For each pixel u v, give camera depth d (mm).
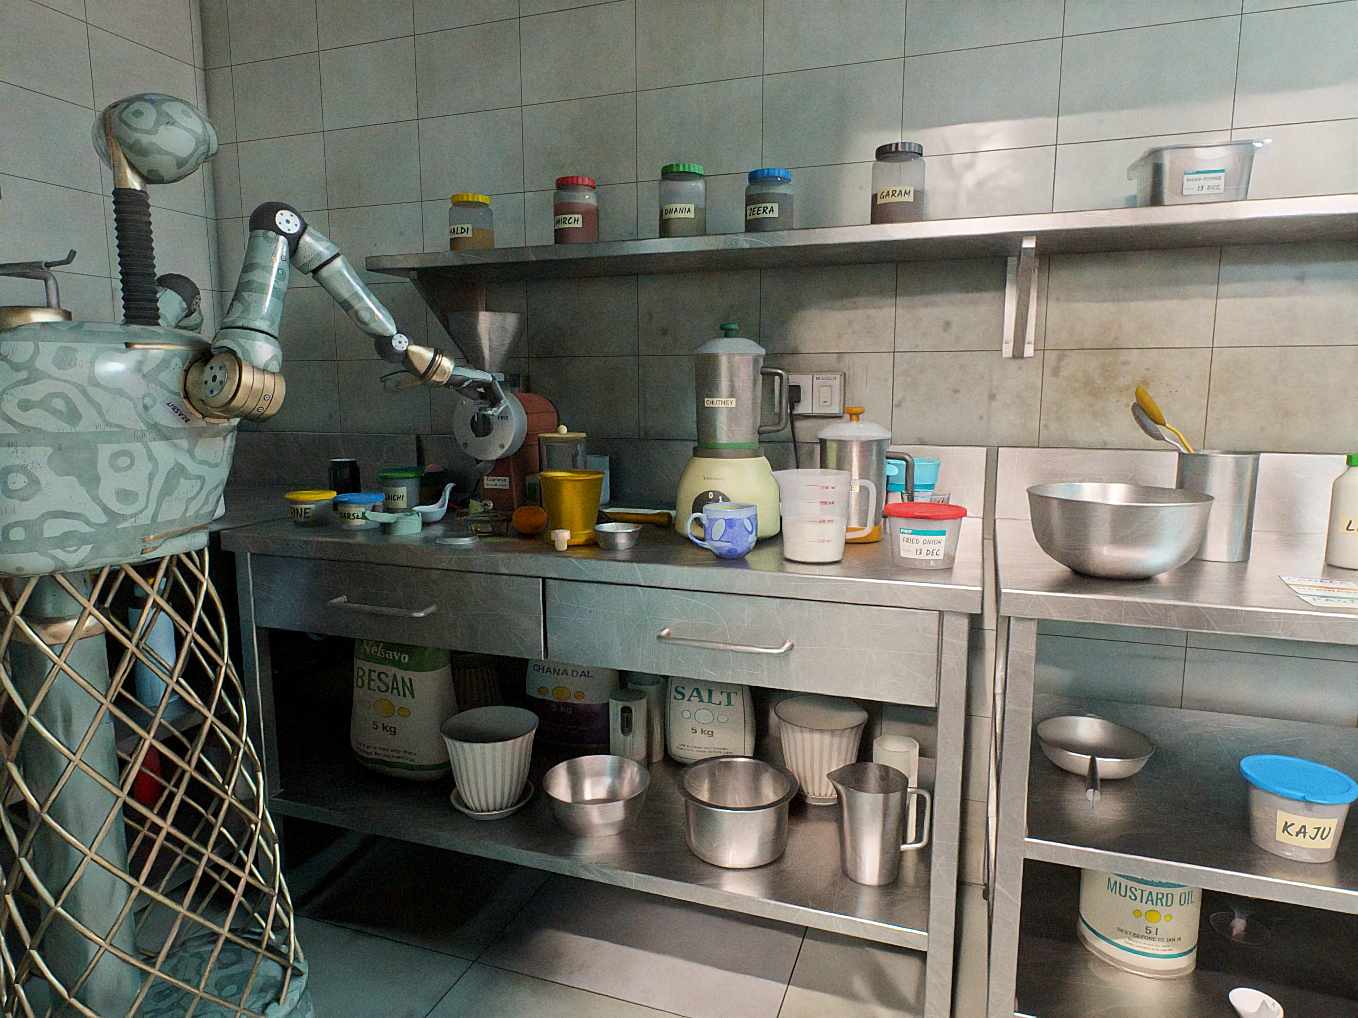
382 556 1518
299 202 2306
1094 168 1661
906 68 1750
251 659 1681
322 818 1678
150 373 1068
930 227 1507
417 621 1532
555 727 1927
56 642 1051
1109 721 1500
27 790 1031
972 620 1856
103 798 1115
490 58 2060
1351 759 1478
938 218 1769
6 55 1885
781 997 1575
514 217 2096
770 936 1749
